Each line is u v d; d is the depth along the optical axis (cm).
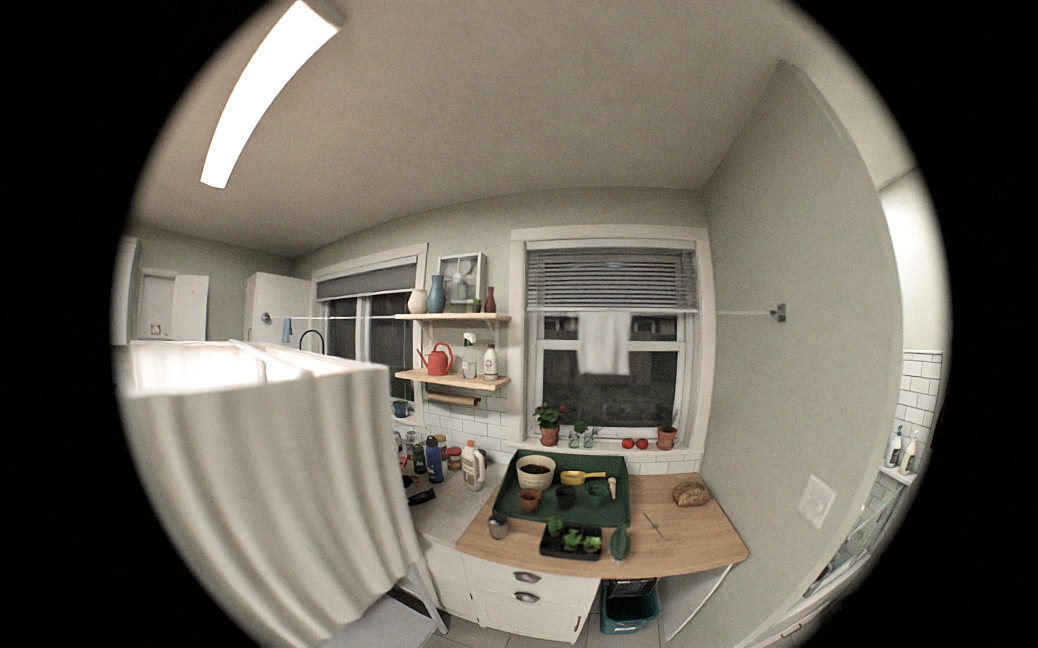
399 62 35.9
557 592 52.3
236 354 74.4
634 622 50.0
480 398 114.3
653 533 60.6
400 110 56.5
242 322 129.3
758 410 59.6
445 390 129.9
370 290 150.8
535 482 92.8
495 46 36.7
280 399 28.1
